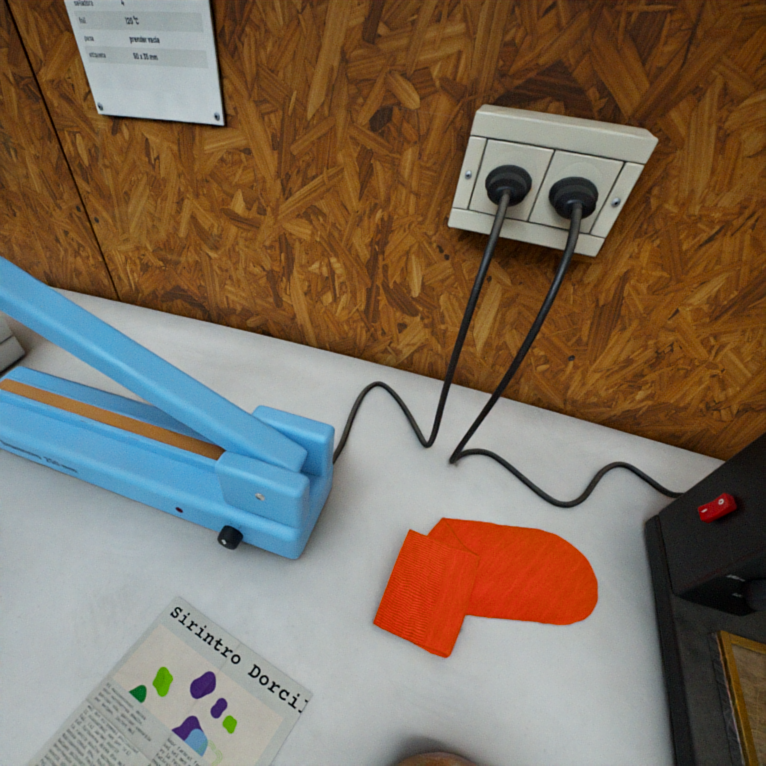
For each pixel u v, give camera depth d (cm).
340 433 39.4
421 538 31.1
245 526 28.2
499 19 23.2
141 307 53.1
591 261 31.4
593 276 32.1
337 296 42.5
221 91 31.2
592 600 29.3
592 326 35.2
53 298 23.5
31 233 50.5
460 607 27.9
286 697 24.9
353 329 45.0
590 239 27.2
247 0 26.5
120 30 29.9
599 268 31.5
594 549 32.3
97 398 34.9
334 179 33.7
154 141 36.3
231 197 38.1
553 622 28.2
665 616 27.4
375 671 26.1
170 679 25.2
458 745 23.5
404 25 24.9
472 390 44.4
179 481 29.5
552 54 23.5
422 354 44.2
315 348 48.2
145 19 28.8
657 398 37.8
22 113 38.4
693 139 23.9
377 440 39.0
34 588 28.6
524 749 23.4
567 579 30.3
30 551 30.4
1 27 32.8
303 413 41.0
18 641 26.2
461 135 28.3
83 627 27.0
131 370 23.9
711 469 38.5
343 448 38.2
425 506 34.4
